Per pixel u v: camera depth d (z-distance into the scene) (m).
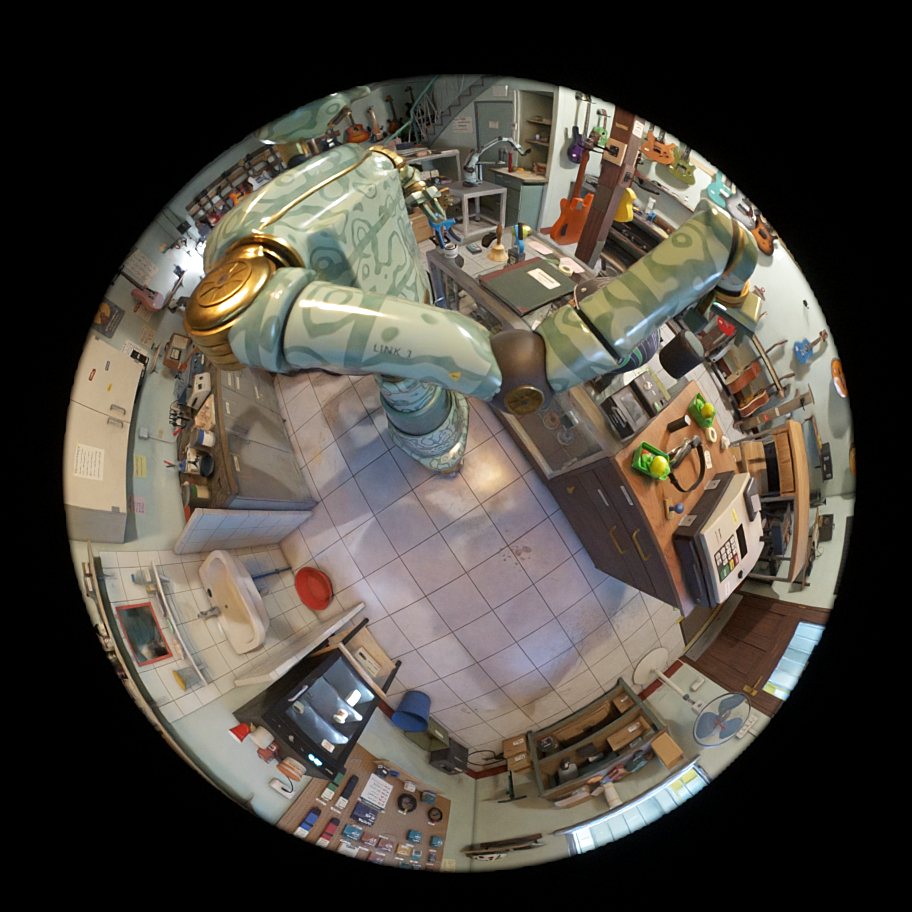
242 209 0.062
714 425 0.570
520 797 0.588
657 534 0.549
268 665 0.651
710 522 0.427
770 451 1.019
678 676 0.988
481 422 1.551
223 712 0.306
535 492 1.473
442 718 1.279
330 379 1.679
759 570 0.956
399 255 0.297
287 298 0.129
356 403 1.631
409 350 0.183
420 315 0.175
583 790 0.400
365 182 0.152
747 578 1.044
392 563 1.472
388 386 0.702
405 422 0.890
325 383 1.678
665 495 0.561
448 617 1.404
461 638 1.379
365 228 0.201
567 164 0.790
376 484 1.544
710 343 1.307
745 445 0.926
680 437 0.578
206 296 0.087
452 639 1.381
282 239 0.114
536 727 1.207
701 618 1.197
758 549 0.338
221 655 0.552
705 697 0.553
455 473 1.405
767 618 0.515
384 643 1.400
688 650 1.142
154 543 0.486
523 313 0.636
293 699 0.519
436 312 0.182
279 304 0.125
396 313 0.169
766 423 1.095
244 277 0.103
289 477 1.334
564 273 0.670
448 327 0.182
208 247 0.078
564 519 1.439
